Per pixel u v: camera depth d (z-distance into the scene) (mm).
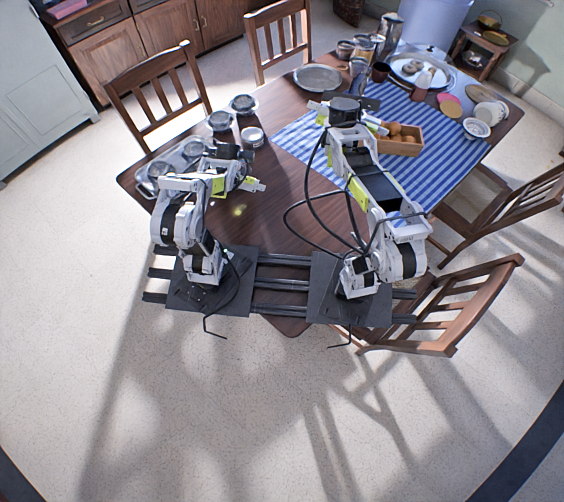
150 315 1678
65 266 1765
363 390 1559
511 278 1778
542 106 2272
